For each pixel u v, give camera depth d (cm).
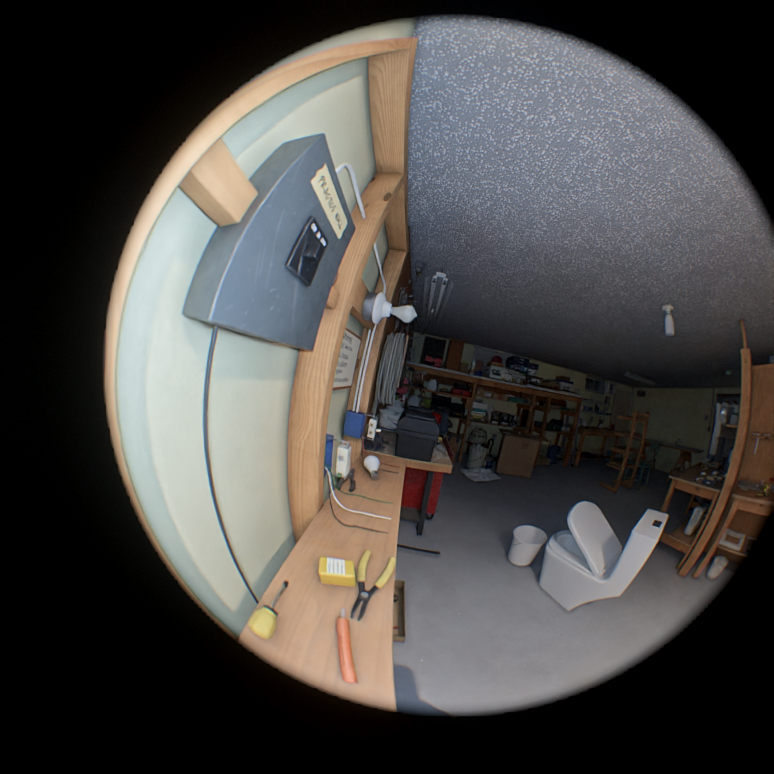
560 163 48.8
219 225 9.7
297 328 26.4
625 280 103.7
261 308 17.3
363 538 34.4
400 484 65.9
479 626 54.2
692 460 241.5
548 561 91.5
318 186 18.1
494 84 22.2
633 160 30.9
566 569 77.9
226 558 9.5
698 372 194.3
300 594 13.2
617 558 71.5
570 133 33.8
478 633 48.7
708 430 218.3
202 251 9.6
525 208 79.7
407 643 37.3
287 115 7.6
